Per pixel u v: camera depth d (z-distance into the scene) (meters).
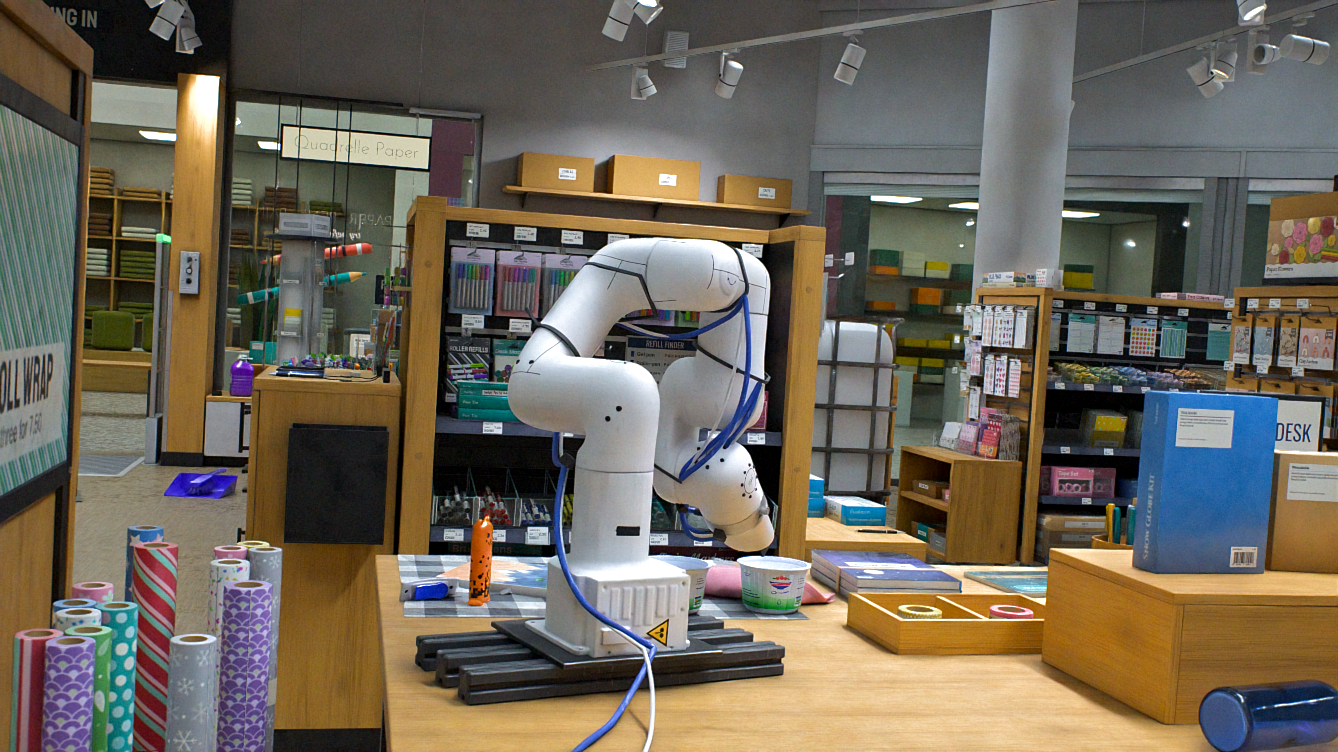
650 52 9.555
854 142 9.759
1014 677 1.450
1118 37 9.051
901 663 1.481
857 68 7.522
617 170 9.300
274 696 1.556
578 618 1.297
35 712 1.105
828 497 3.922
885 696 1.343
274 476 3.127
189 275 8.325
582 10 9.427
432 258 3.160
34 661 1.102
